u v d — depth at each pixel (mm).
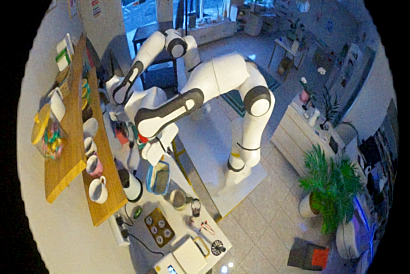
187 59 820
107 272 302
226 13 3639
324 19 3343
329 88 2961
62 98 300
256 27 4293
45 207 150
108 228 510
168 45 662
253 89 432
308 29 4181
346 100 2147
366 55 1164
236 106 2619
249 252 1481
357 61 1599
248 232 1608
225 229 1620
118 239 514
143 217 814
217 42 3924
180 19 2506
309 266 963
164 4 2484
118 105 768
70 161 233
